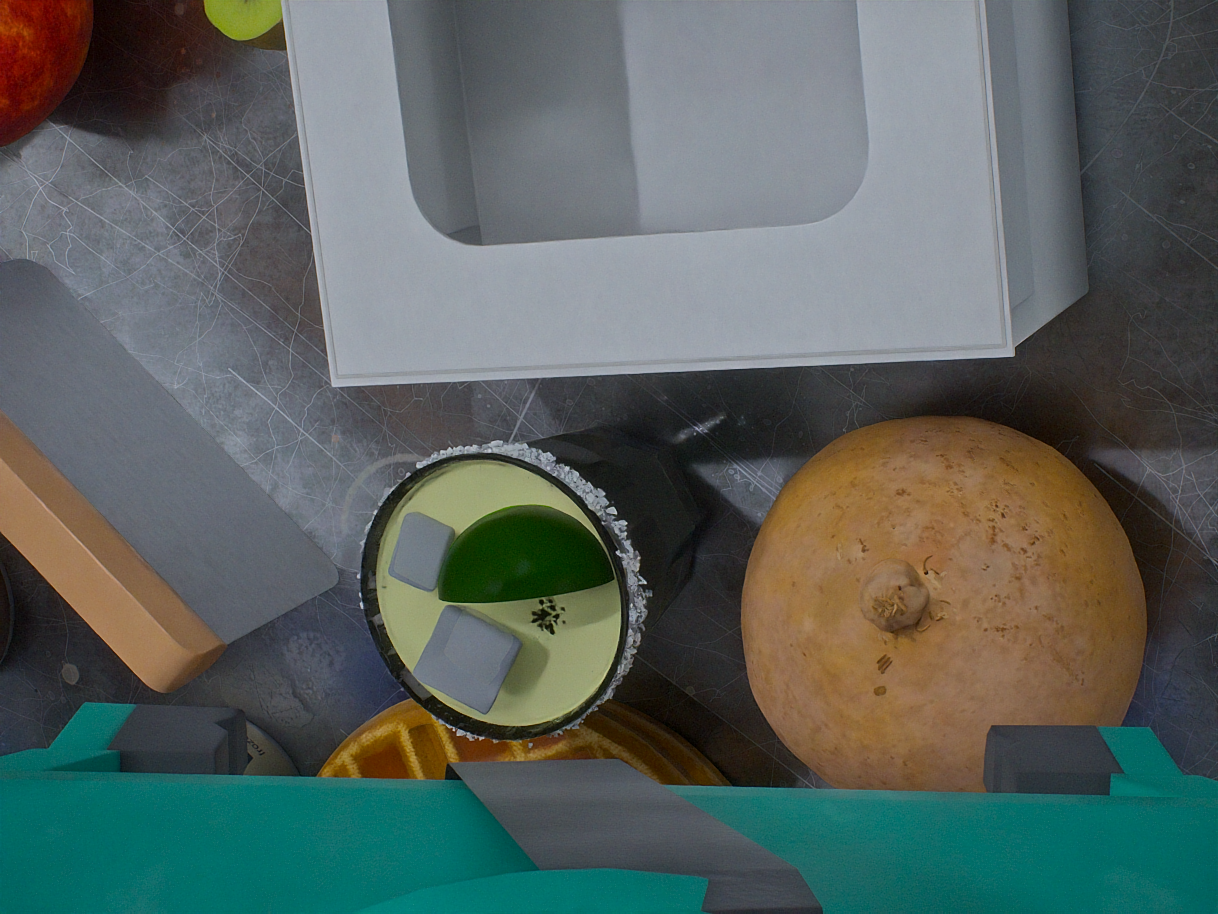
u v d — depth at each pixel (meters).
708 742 0.830
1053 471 0.709
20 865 0.160
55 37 0.812
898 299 0.664
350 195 0.721
